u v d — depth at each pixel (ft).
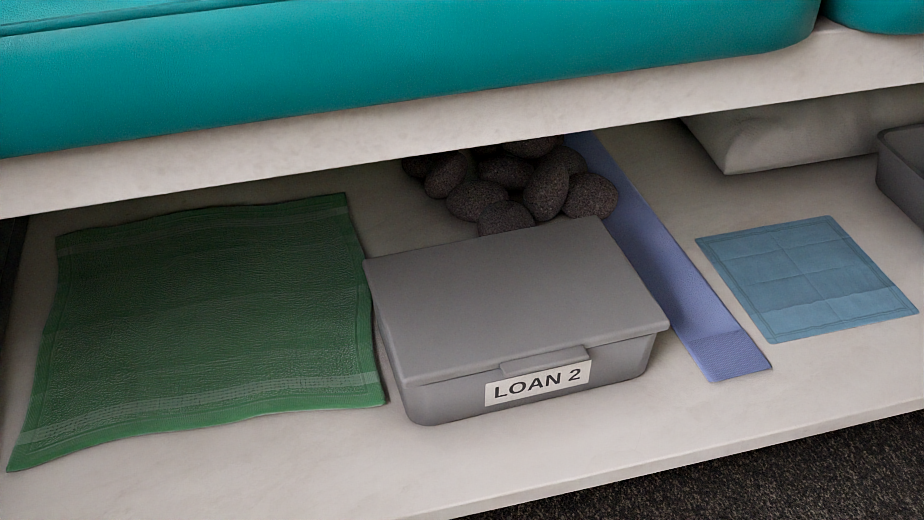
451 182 3.110
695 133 3.464
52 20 1.138
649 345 2.471
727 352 2.617
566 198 3.103
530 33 1.312
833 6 1.514
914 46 1.589
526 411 2.479
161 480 2.311
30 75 1.164
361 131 1.416
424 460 2.355
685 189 3.276
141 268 2.946
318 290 2.854
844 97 3.367
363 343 2.665
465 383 2.343
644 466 2.352
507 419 2.458
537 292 2.512
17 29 1.131
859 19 1.492
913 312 2.759
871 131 3.342
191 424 2.432
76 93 1.195
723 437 2.400
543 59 1.345
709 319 2.742
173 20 1.174
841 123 3.313
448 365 2.302
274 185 3.323
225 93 1.251
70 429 2.423
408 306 2.473
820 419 2.442
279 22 1.208
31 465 2.332
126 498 2.268
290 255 2.990
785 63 1.541
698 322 2.732
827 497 3.094
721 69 1.515
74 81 1.184
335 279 2.893
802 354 2.632
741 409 2.474
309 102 1.293
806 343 2.666
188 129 1.280
